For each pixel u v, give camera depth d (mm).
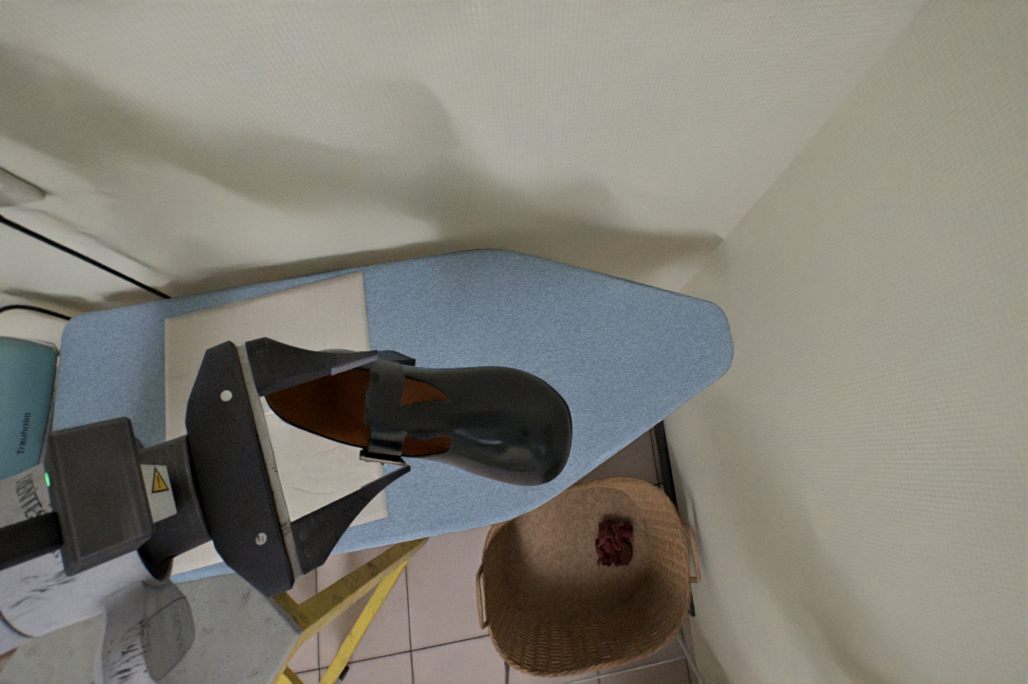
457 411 310
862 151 493
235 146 415
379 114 413
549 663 1080
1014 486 368
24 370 534
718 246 872
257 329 580
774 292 699
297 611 591
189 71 335
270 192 487
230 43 321
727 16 376
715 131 526
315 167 463
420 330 588
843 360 563
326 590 681
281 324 582
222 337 576
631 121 485
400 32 340
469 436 311
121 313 579
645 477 1397
